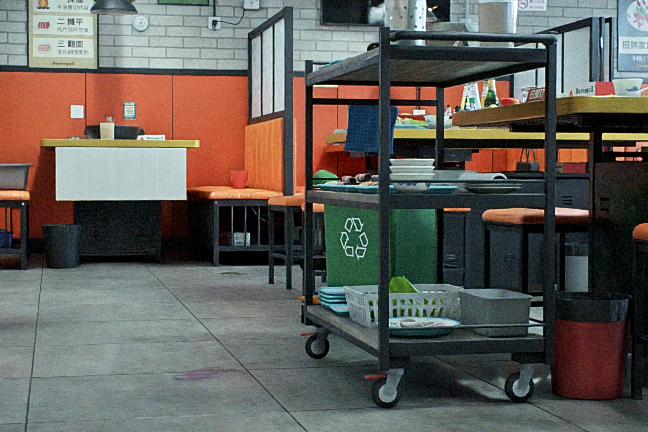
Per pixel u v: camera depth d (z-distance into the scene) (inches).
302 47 335.96
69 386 122.72
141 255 313.72
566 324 115.52
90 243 283.69
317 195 135.11
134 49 325.61
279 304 198.52
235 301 203.02
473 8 346.86
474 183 114.28
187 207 330.55
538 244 213.01
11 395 117.74
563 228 147.74
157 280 241.89
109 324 172.36
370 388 121.76
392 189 117.86
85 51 322.51
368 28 340.00
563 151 307.51
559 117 120.56
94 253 284.09
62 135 322.25
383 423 104.85
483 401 114.94
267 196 277.81
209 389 121.11
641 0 358.23
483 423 104.90
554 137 112.33
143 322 174.70
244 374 130.06
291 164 278.65
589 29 297.56
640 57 358.90
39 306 195.17
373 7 337.21
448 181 110.47
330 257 161.32
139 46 325.97
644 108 112.98
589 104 111.71
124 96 325.51
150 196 269.51
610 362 115.20
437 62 117.95
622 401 115.03
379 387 111.08
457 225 209.47
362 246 155.71
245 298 207.87
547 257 112.66
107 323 173.49
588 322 114.49
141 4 325.57
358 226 156.09
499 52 110.89
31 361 138.78
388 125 108.67
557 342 116.69
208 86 330.50
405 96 343.25
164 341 155.22
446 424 104.47
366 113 143.57
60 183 264.98
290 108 278.06
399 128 200.81
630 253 132.33
